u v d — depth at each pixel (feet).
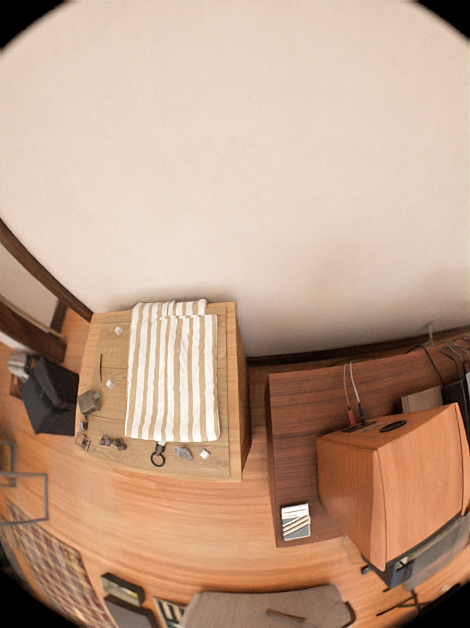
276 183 1.019
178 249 1.427
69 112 0.481
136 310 1.744
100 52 0.276
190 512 2.719
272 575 1.870
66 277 1.546
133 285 1.752
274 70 0.493
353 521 0.644
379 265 1.617
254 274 1.718
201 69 0.481
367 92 0.506
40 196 0.822
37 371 2.899
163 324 1.636
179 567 2.003
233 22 0.283
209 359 1.484
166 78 0.494
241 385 1.921
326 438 1.371
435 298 2.158
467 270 1.581
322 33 0.292
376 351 3.823
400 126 0.608
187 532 2.491
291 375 1.870
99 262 1.448
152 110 0.617
